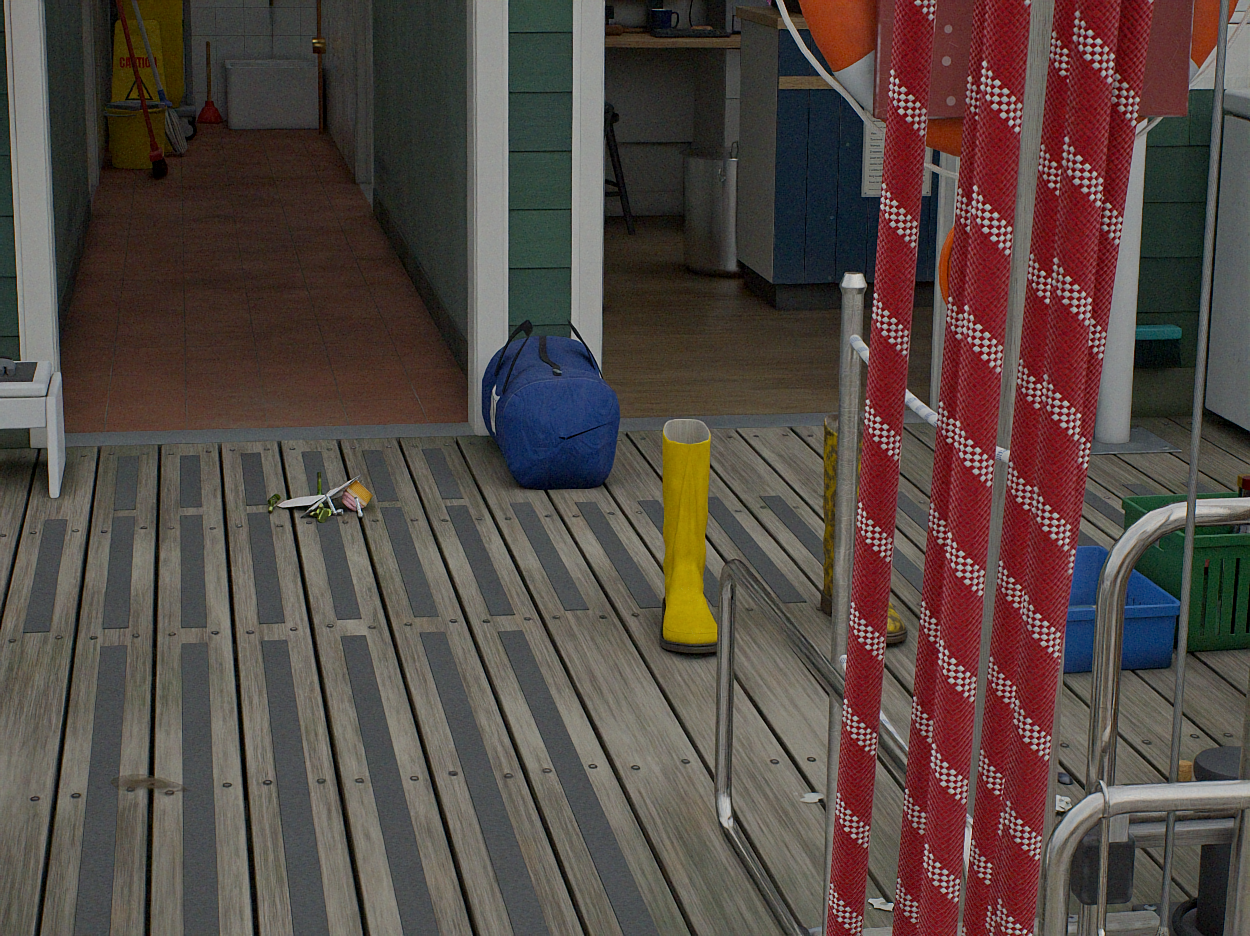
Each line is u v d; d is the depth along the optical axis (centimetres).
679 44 925.6
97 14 1148.2
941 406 61.5
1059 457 56.0
